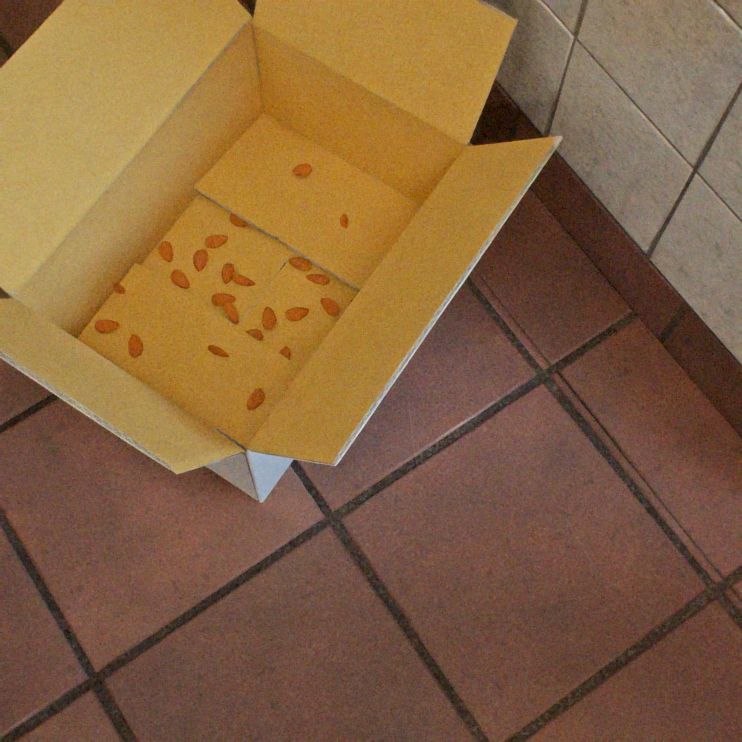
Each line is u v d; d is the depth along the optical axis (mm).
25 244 965
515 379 1111
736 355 1010
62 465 1077
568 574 1044
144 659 1013
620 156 995
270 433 906
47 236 974
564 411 1101
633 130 954
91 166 992
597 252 1133
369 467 1078
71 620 1025
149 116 1017
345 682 1007
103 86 996
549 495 1070
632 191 1010
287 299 1135
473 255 876
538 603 1034
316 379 911
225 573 1041
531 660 1016
